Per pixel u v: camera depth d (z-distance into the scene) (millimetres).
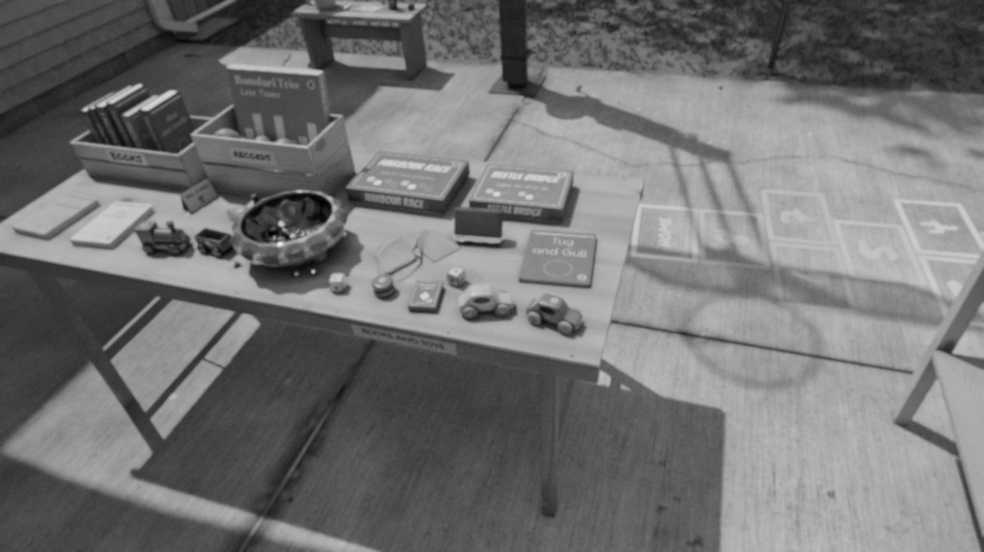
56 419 2207
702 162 3293
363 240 1670
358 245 1654
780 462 1913
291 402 2205
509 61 4017
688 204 3003
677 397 2125
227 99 4289
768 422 2027
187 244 1678
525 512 1836
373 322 1424
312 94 1785
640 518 1801
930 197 2933
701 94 3923
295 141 1879
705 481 1879
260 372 2324
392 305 1464
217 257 1647
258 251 1488
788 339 2299
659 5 5289
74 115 4230
